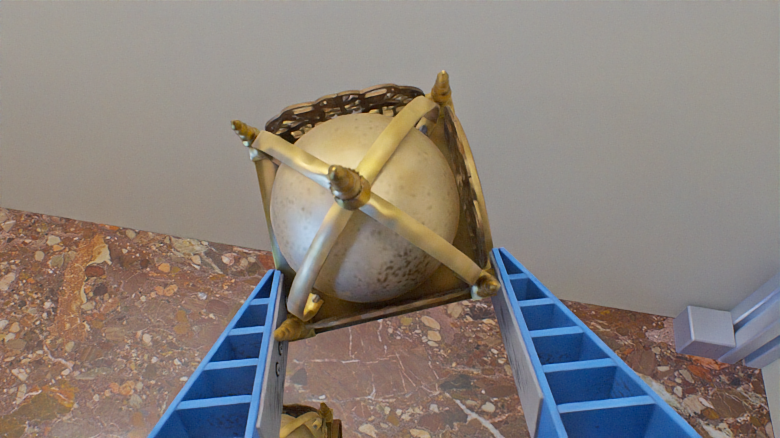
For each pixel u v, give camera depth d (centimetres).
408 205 15.2
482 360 53.4
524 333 16.4
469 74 35.0
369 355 53.4
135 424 49.5
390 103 18.4
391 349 53.8
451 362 53.2
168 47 37.6
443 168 16.5
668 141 36.8
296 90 38.9
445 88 17.6
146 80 40.7
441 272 19.4
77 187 55.5
